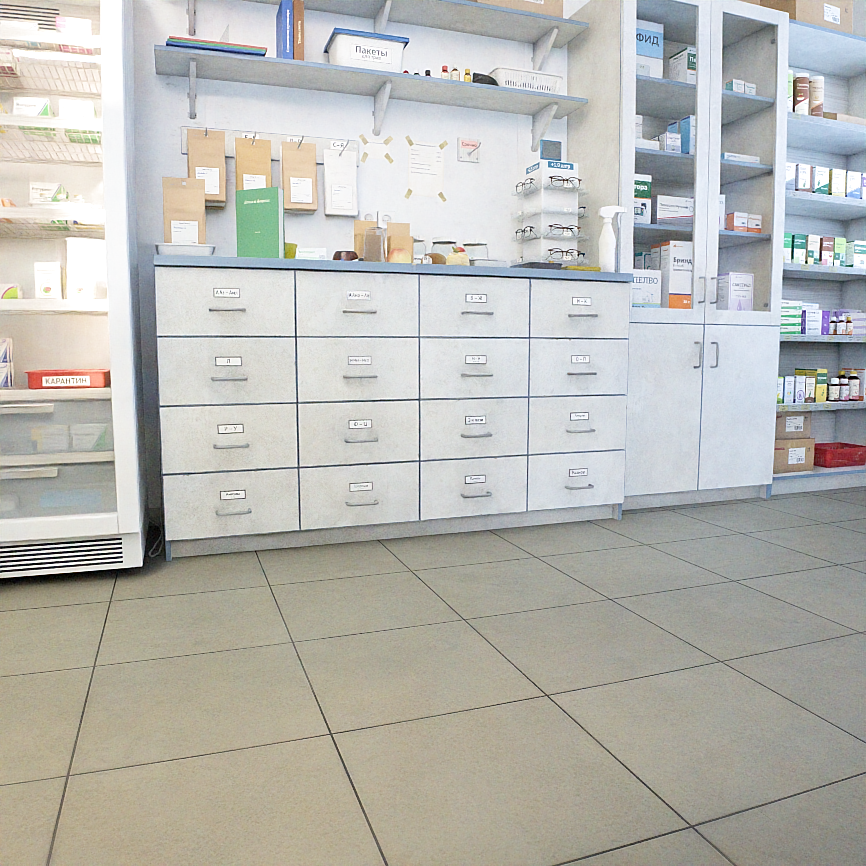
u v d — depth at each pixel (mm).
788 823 925
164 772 1051
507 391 2435
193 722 1199
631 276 2533
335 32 2420
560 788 1017
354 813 961
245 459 2167
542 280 2435
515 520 2557
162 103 2435
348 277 2213
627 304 2557
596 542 2349
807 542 2325
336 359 2228
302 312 2177
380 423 2297
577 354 2510
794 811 950
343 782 1033
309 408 2216
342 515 2288
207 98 2480
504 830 925
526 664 1432
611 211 2570
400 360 2297
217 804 977
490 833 919
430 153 2772
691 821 936
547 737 1156
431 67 2737
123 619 1664
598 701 1276
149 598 1810
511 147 2883
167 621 1656
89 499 2065
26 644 1510
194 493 2127
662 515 2729
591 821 941
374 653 1487
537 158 2926
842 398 3210
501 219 2901
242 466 2166
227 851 881
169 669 1402
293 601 1797
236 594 1846
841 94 3417
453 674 1389
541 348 2461
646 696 1292
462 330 2357
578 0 2912
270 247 2173
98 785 1014
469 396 2390
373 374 2272
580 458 2559
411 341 2303
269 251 2175
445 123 2780
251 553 2224
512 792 1008
